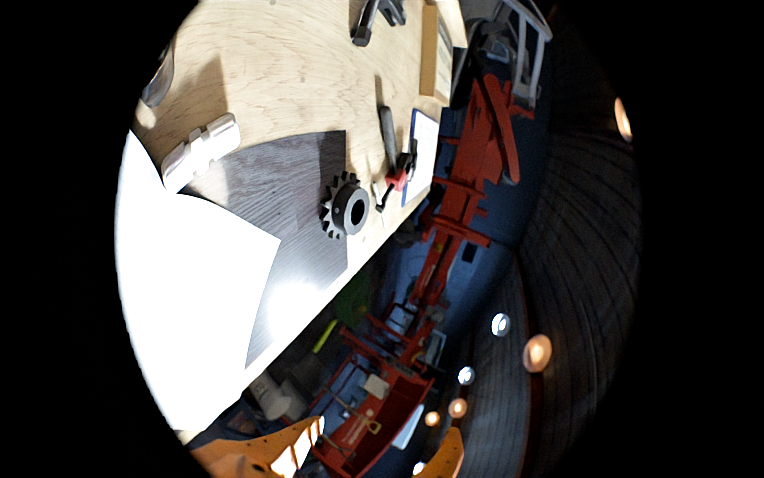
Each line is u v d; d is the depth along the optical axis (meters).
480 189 1.821
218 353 0.095
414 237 1.872
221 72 0.051
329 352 2.217
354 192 0.201
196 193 0.068
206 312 0.085
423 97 0.369
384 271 3.347
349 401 4.481
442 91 0.386
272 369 1.203
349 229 0.215
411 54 0.258
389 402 1.808
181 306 0.059
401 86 0.270
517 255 7.177
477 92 1.395
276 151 0.125
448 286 10.967
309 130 0.149
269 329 0.164
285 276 0.175
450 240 2.289
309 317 0.234
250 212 0.119
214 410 0.068
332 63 0.135
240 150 0.094
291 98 0.117
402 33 0.206
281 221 0.153
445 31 0.281
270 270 0.153
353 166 0.231
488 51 1.566
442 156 5.583
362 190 0.215
